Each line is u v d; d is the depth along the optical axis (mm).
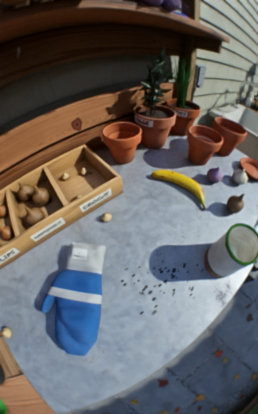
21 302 254
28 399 105
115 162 499
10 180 392
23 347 192
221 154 507
